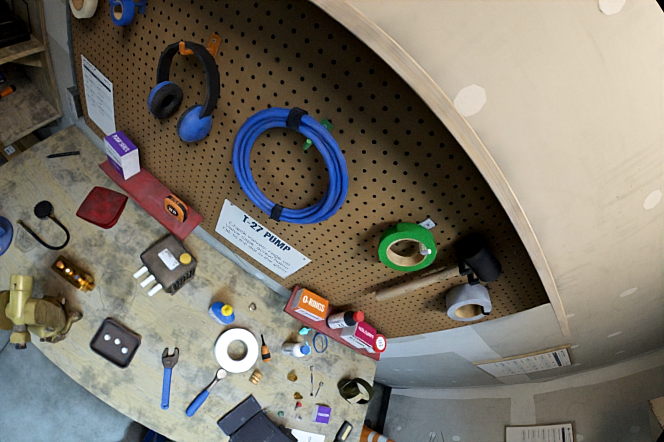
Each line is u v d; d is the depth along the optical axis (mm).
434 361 991
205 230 701
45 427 399
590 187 241
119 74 354
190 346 603
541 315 496
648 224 205
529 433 735
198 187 548
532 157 264
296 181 428
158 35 276
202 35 268
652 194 176
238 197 520
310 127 284
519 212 209
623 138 168
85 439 517
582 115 189
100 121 495
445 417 1265
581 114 189
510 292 443
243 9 230
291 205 479
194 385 545
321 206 384
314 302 692
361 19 143
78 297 437
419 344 867
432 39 218
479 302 430
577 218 284
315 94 300
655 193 171
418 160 320
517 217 214
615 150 185
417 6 195
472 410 1151
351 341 732
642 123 138
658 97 103
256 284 866
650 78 99
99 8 235
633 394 389
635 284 288
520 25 162
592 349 536
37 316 228
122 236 612
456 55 221
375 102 283
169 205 540
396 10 207
